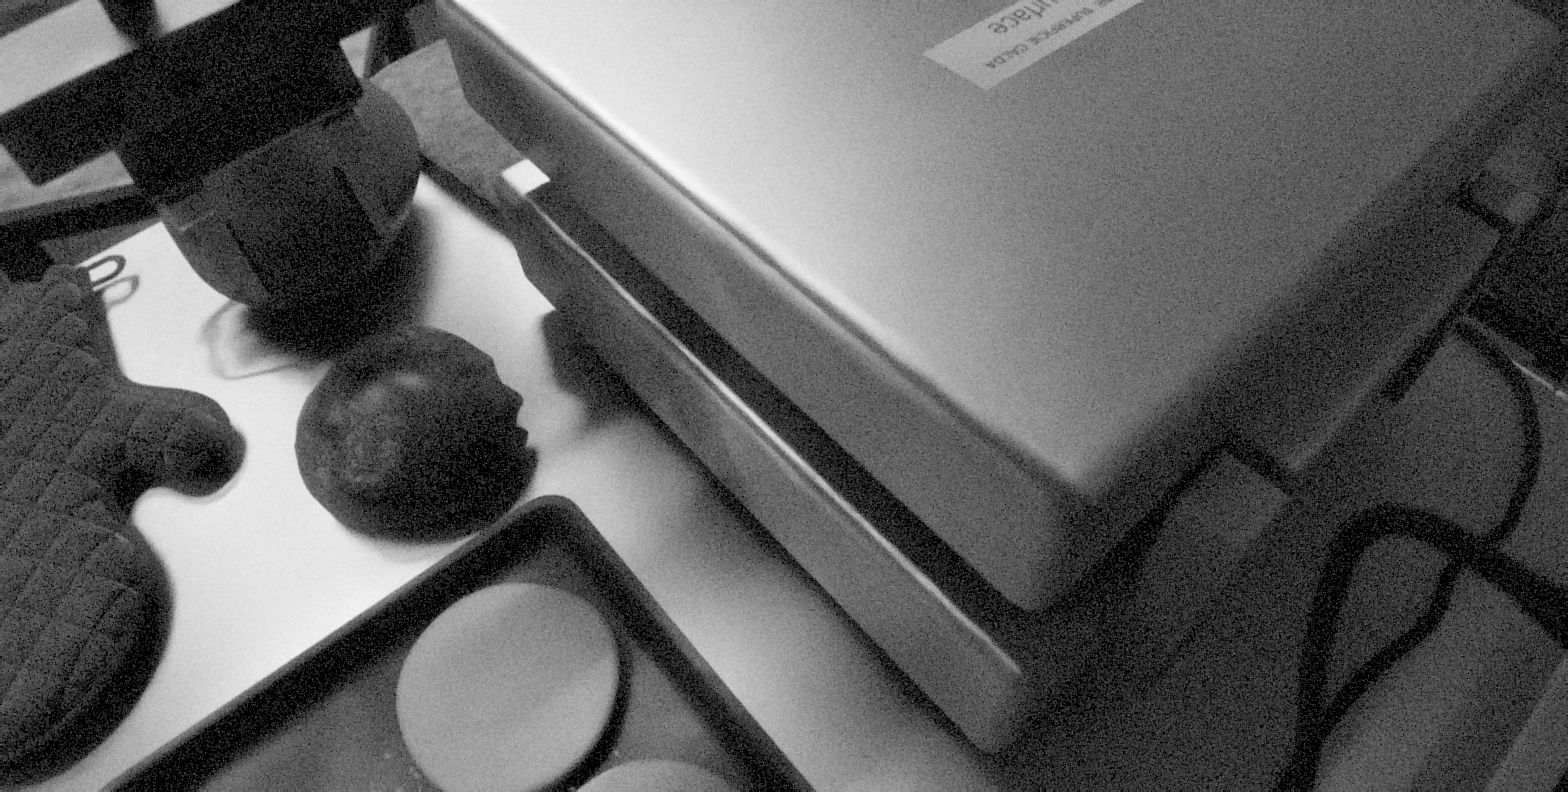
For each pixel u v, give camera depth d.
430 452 0.398
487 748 0.349
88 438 0.428
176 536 0.424
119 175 0.828
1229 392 0.241
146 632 0.393
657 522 0.425
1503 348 0.477
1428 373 0.468
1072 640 0.293
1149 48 0.327
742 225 0.274
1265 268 0.256
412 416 0.397
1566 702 0.270
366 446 0.393
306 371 0.487
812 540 0.355
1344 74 0.316
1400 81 0.314
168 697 0.374
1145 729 0.360
